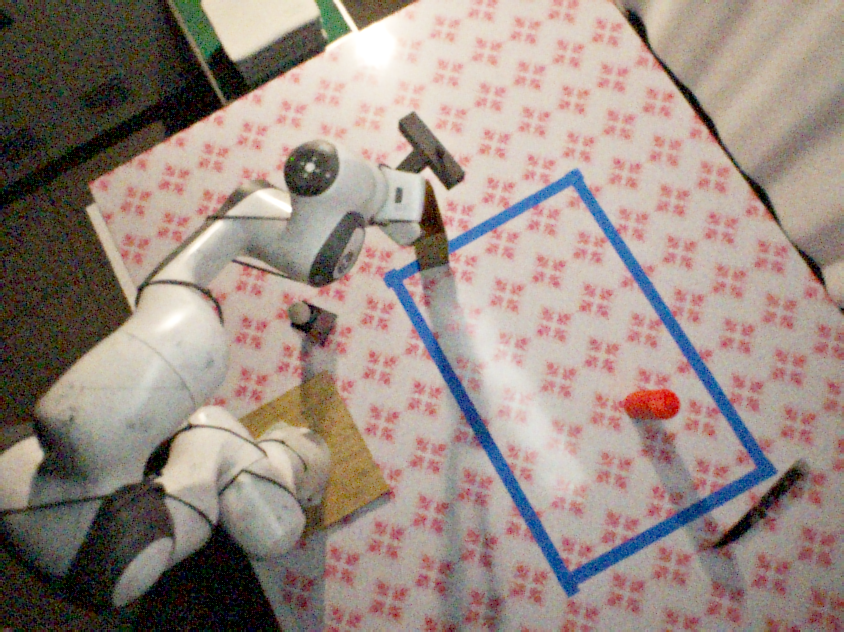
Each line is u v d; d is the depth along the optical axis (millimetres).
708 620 1072
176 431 813
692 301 1178
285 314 1240
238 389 1219
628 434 1142
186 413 535
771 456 1114
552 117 1272
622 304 1188
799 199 1115
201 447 774
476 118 1286
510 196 1248
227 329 1244
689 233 1203
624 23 1299
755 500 1102
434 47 1325
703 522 1103
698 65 1190
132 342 509
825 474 1101
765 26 988
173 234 1293
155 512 503
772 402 1132
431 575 1124
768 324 1159
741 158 1202
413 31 1336
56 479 488
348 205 672
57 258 2189
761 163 1157
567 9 1316
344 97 1320
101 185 1329
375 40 1340
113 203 1318
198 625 1914
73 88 1908
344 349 1216
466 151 1274
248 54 1460
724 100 1177
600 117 1264
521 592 1106
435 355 1199
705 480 1116
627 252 1206
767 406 1131
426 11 1343
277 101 1331
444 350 1200
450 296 1219
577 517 1122
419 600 1118
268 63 1537
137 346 506
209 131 1331
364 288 1236
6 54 1676
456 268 1229
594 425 1150
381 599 1123
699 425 1135
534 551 1117
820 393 1127
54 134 2041
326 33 1636
